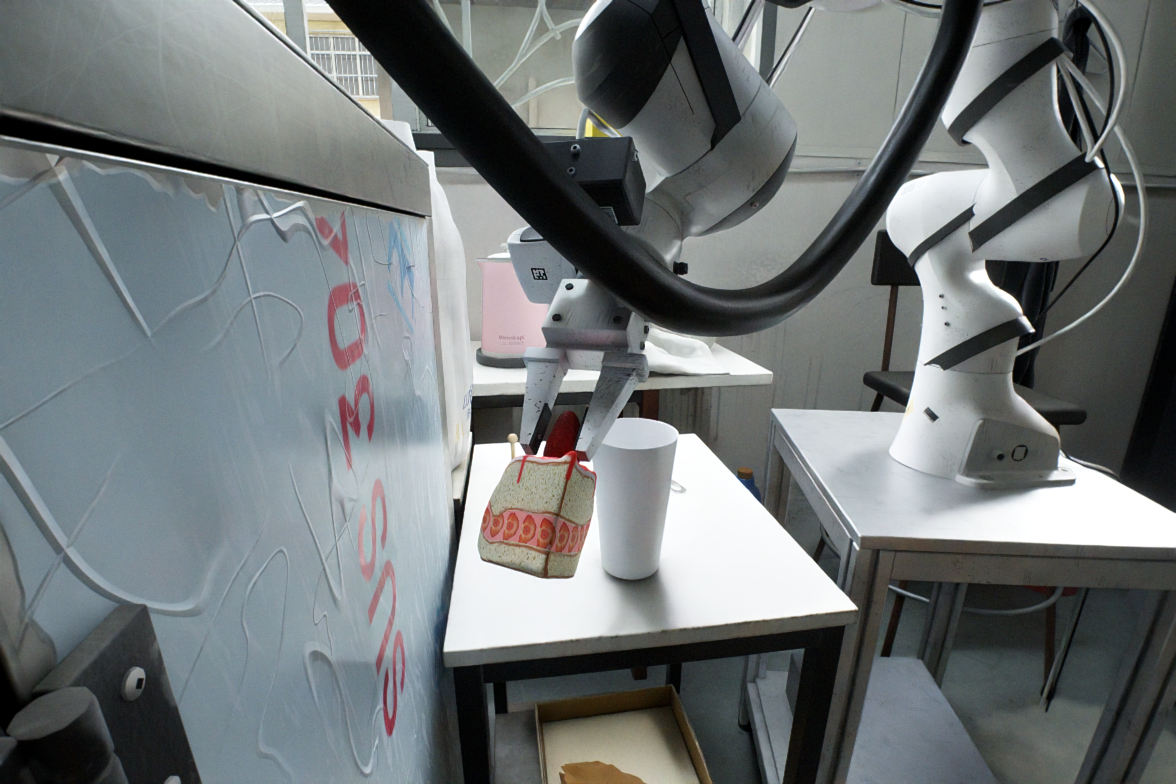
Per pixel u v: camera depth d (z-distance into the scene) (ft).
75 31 0.309
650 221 1.288
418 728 1.257
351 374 0.863
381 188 1.115
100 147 0.368
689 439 3.060
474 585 1.774
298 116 0.670
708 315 0.656
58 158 0.297
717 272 4.776
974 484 2.186
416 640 1.291
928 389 2.322
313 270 0.708
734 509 2.274
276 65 0.604
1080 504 2.041
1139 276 5.413
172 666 0.383
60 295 0.298
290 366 0.624
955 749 2.715
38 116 0.285
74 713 0.252
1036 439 2.219
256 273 0.545
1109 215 1.793
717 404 5.133
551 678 4.253
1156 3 4.634
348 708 0.769
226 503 0.471
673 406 5.076
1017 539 1.807
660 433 1.852
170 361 0.399
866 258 4.934
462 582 1.789
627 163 1.005
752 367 3.688
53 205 0.293
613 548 1.772
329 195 0.854
